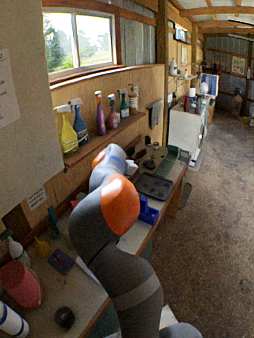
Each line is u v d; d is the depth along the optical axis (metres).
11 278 0.596
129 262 0.391
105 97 1.332
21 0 0.354
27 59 0.459
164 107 2.531
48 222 1.087
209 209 2.274
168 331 0.345
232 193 2.470
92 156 1.373
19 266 0.650
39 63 0.502
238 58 4.738
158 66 2.033
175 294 1.444
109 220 0.406
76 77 1.133
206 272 1.571
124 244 0.990
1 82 0.408
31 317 0.625
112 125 1.269
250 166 3.012
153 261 1.766
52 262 0.880
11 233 0.750
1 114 0.438
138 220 1.129
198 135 2.745
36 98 0.536
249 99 5.133
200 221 2.130
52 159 0.667
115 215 0.406
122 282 0.359
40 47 0.483
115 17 1.333
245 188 2.522
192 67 4.018
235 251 1.690
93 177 0.607
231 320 1.104
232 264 1.571
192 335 0.319
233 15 2.646
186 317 1.243
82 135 1.078
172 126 2.944
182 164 1.611
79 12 1.037
